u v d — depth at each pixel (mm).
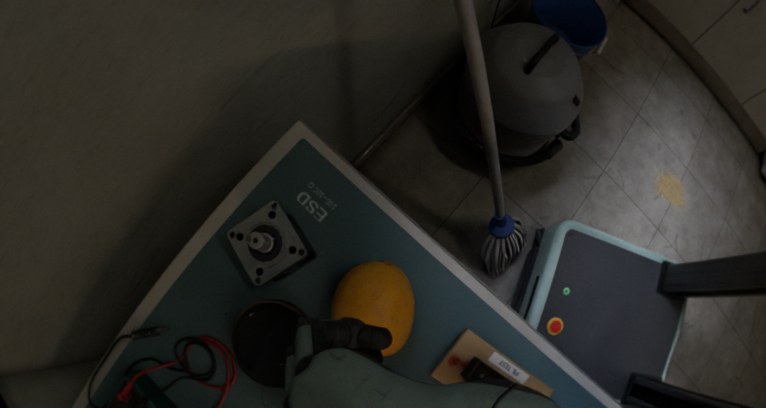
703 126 1371
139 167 431
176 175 519
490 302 393
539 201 1293
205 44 391
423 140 1331
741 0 888
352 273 343
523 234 1128
